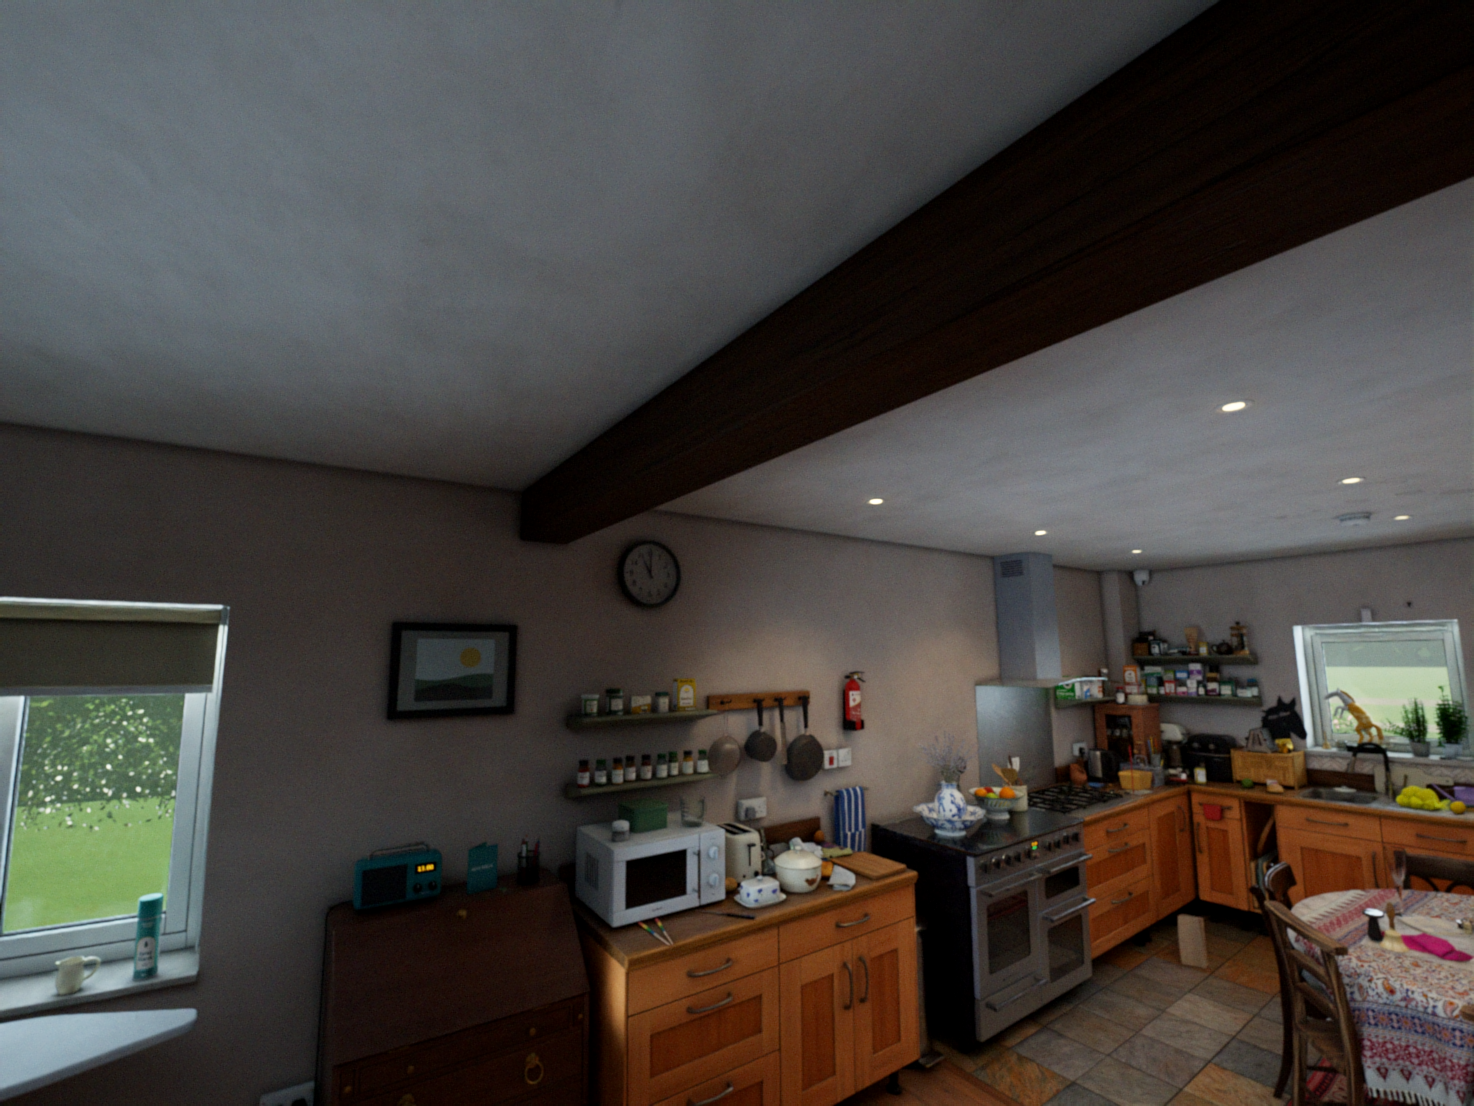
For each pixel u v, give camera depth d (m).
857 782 3.403
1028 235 0.783
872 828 3.377
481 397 1.625
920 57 0.692
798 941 2.323
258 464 2.074
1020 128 0.788
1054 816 3.486
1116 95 0.701
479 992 1.861
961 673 4.020
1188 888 4.172
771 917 2.247
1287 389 1.576
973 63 0.698
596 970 2.110
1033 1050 2.857
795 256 1.054
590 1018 2.122
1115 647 5.062
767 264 1.076
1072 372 1.492
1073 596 4.932
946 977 2.926
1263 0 0.585
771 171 0.864
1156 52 0.667
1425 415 1.739
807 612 3.352
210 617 1.989
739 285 1.138
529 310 1.215
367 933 1.852
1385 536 3.656
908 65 0.702
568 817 2.510
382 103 0.743
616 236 1.000
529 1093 1.863
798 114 0.770
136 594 1.856
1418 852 3.352
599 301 1.186
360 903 1.946
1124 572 5.170
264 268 1.062
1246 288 1.133
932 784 3.738
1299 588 4.355
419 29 0.653
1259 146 0.584
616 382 1.544
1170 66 0.654
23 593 1.713
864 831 3.265
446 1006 1.799
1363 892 2.697
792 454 2.112
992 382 1.550
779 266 1.082
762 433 1.329
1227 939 3.907
